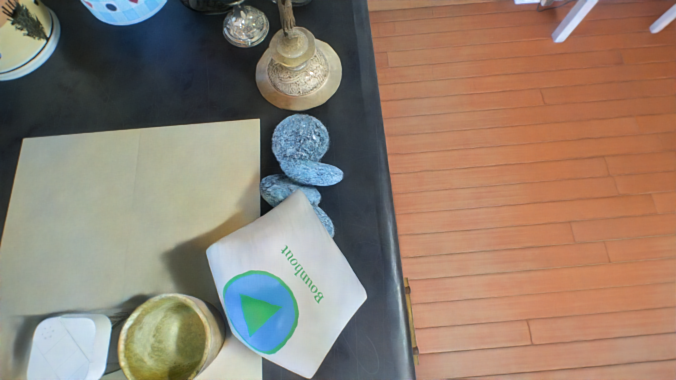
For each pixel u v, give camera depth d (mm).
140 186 392
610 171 1324
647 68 1452
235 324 279
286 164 337
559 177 1324
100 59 447
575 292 1200
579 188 1309
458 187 1326
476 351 1156
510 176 1332
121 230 378
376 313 344
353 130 404
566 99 1421
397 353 332
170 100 425
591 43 1497
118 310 353
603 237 1252
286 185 350
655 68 1450
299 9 459
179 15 463
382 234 366
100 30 461
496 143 1374
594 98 1418
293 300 280
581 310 1182
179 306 332
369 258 360
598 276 1213
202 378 332
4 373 339
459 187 1326
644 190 1298
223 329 330
